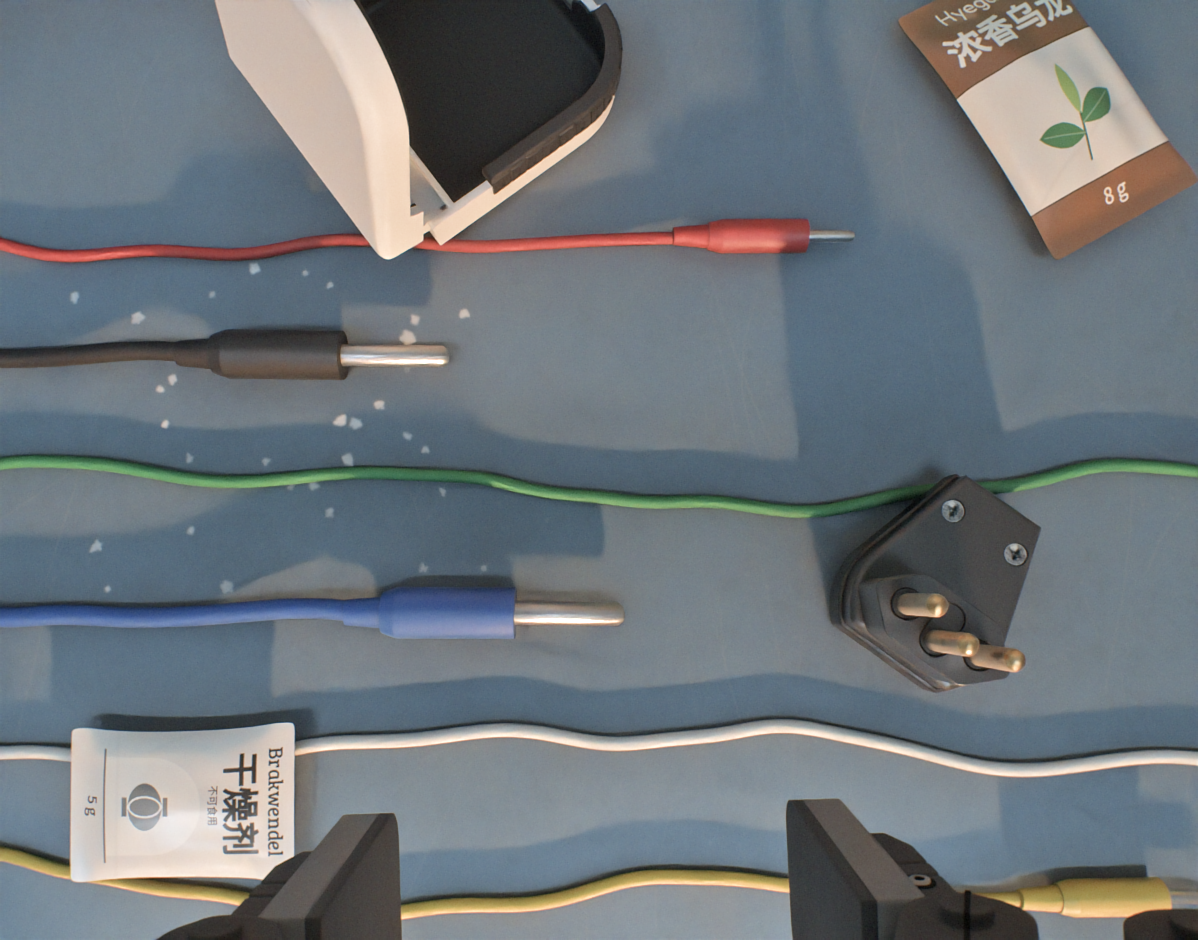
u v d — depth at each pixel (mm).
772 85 279
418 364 259
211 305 271
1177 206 273
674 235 265
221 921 87
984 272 270
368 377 267
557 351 268
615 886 244
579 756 252
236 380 267
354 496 262
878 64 280
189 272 272
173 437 265
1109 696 253
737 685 254
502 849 249
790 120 277
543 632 257
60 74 281
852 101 278
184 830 239
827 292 270
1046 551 259
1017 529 242
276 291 271
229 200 275
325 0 186
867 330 268
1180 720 252
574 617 247
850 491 261
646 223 273
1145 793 249
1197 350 266
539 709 254
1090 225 263
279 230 274
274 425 265
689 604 257
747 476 262
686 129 277
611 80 254
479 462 263
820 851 109
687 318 269
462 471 260
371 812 250
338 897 100
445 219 253
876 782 250
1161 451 262
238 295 271
